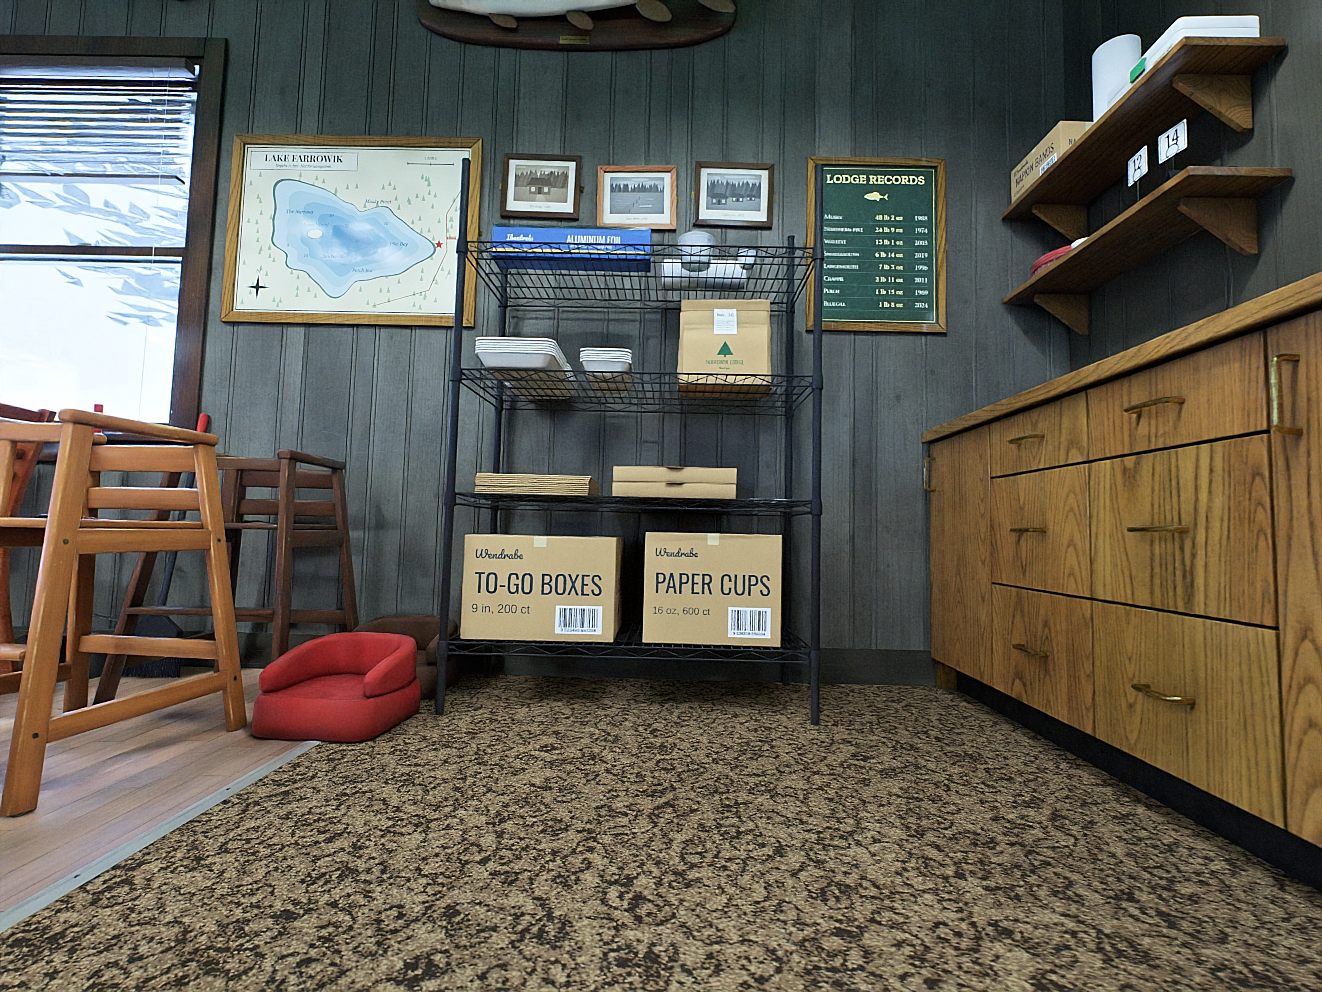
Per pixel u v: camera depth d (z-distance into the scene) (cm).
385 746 144.1
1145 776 127.0
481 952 75.0
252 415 225.1
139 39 233.8
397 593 220.4
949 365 223.6
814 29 233.0
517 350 174.3
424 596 219.9
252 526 176.0
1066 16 230.1
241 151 230.1
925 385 223.2
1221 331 99.1
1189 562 107.6
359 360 226.0
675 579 177.1
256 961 72.6
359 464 223.4
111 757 133.8
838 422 222.6
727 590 176.2
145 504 152.6
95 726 119.9
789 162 229.5
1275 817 91.3
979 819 113.9
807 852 100.5
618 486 177.9
